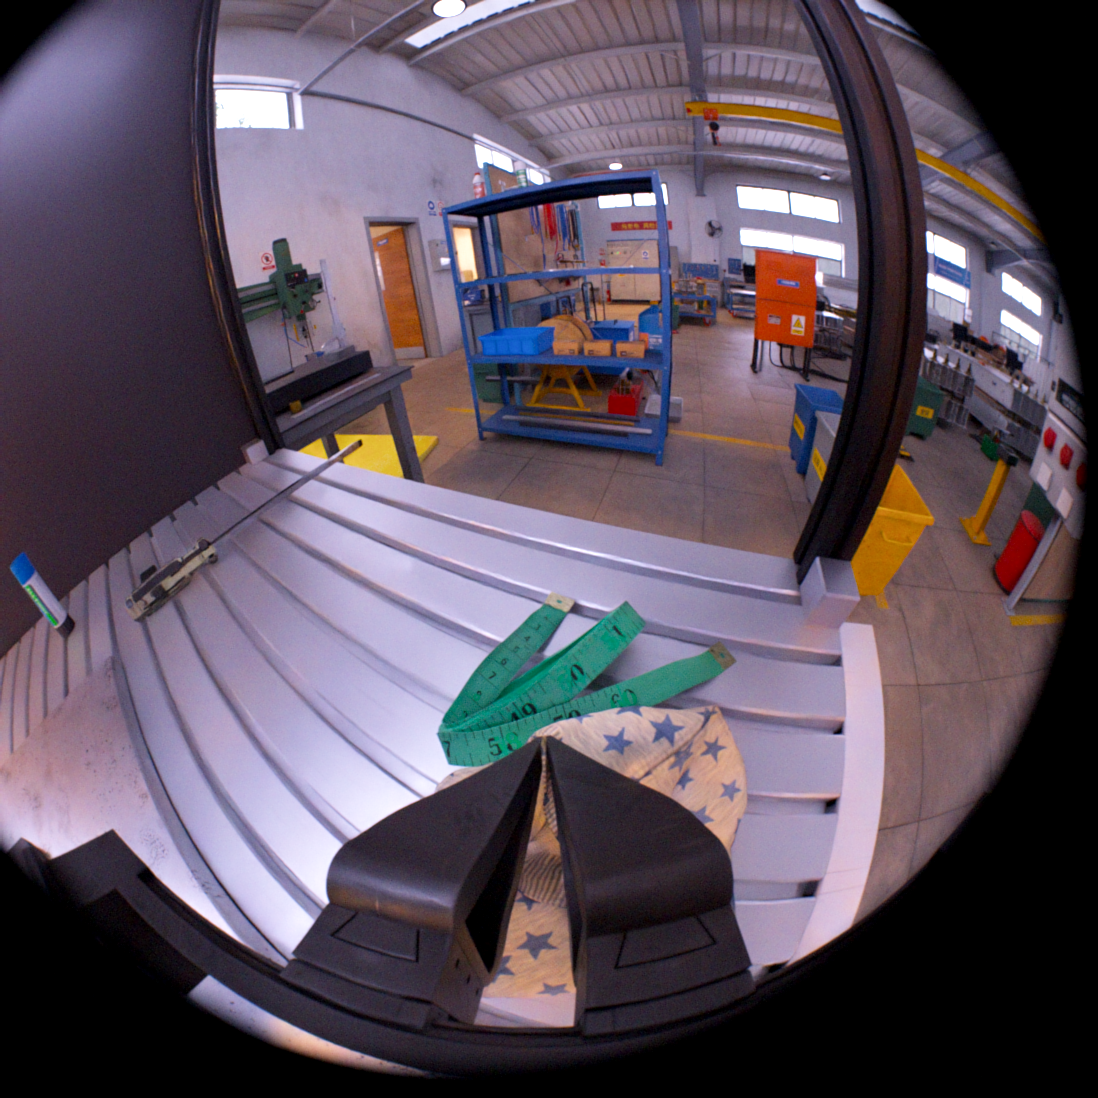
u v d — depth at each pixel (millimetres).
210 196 282
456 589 204
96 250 189
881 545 600
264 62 1579
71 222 142
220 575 235
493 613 185
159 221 249
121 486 283
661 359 1592
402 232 4324
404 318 5099
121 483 283
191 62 148
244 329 381
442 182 4418
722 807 67
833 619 109
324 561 259
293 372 1005
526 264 2499
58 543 201
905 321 63
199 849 55
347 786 103
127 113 125
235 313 365
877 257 61
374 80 2775
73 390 211
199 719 123
